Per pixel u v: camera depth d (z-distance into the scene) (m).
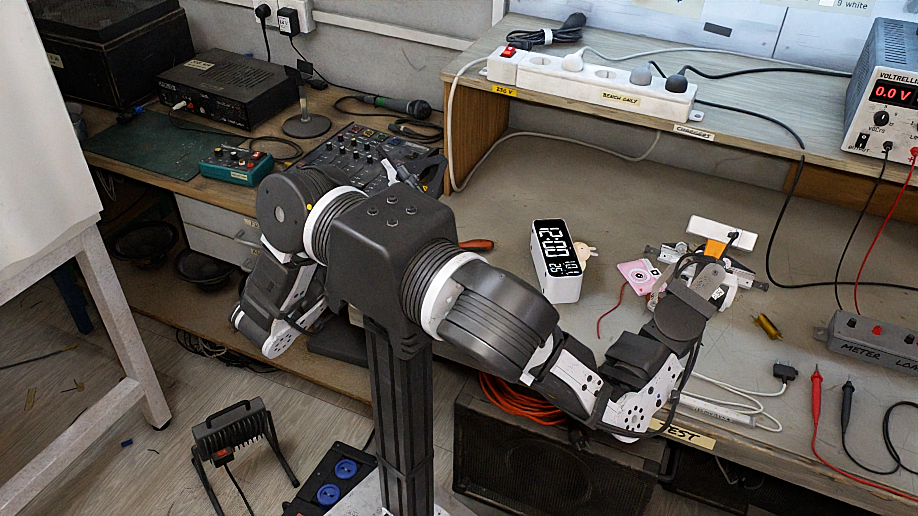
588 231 1.472
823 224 1.509
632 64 1.415
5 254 1.386
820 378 1.148
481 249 1.396
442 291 0.715
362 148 1.624
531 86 1.310
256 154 1.594
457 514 1.316
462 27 1.715
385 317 0.772
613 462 1.351
